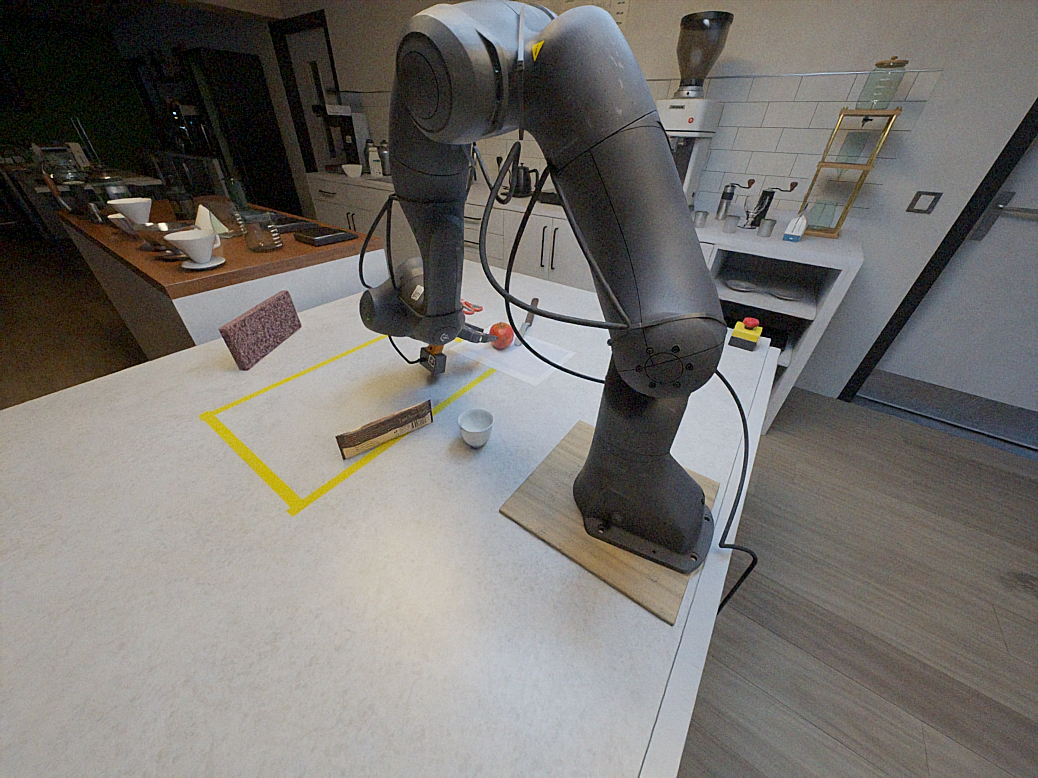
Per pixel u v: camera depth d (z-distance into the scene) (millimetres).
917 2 1404
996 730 946
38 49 5452
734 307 2188
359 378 902
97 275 1841
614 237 351
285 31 3616
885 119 1581
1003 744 924
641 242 341
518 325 1168
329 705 392
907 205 1654
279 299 1022
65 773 345
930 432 1925
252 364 929
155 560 516
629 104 309
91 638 436
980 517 1492
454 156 469
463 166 494
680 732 383
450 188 502
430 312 621
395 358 983
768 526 1435
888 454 1782
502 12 331
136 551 526
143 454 679
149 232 1078
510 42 319
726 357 1033
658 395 360
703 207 2112
